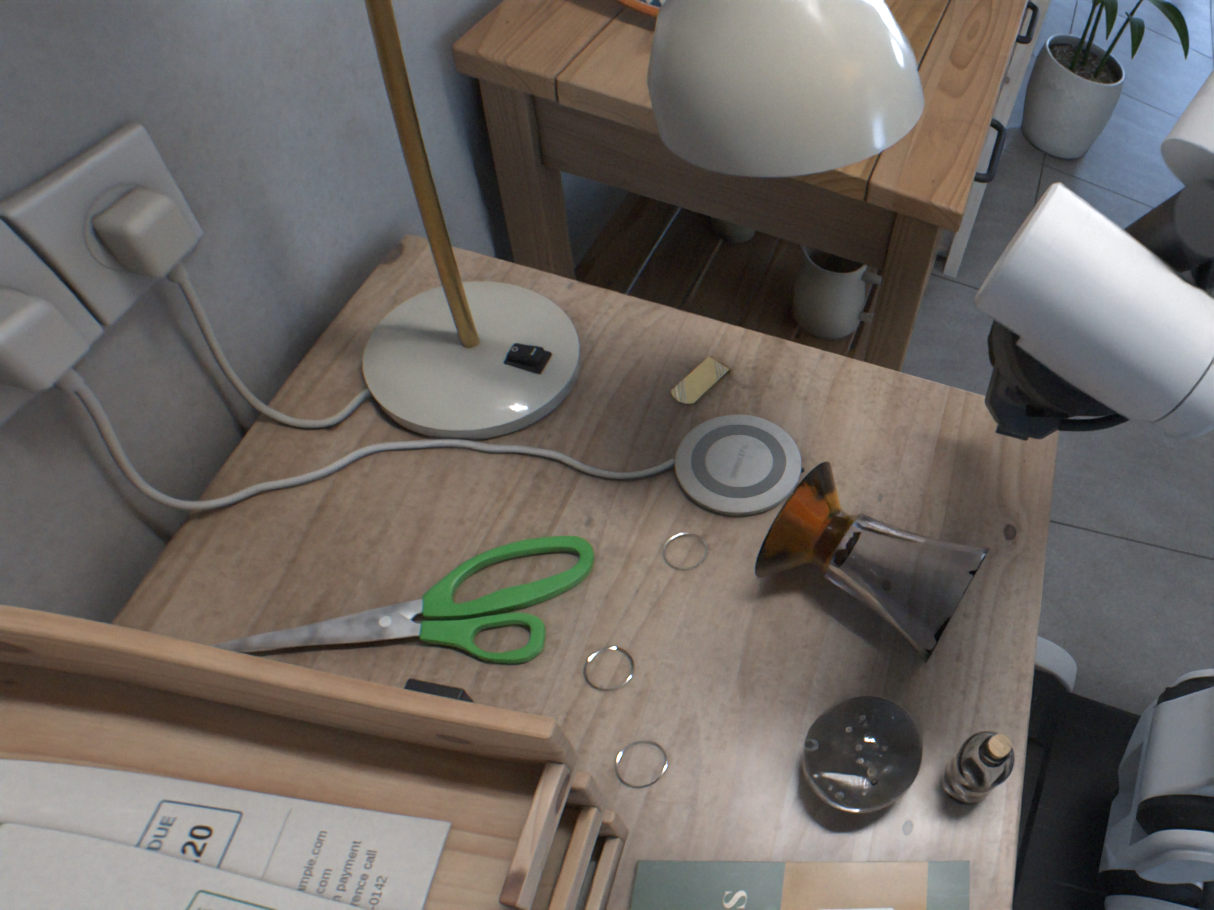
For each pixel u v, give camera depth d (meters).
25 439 0.317
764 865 0.480
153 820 0.235
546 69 0.602
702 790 0.499
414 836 0.279
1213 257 0.345
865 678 0.590
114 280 0.338
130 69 0.321
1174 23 1.985
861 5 0.372
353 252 0.548
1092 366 0.344
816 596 0.605
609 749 0.485
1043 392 0.404
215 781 0.252
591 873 0.435
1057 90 2.127
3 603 0.322
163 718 0.252
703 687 0.533
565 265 0.817
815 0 0.353
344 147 0.502
